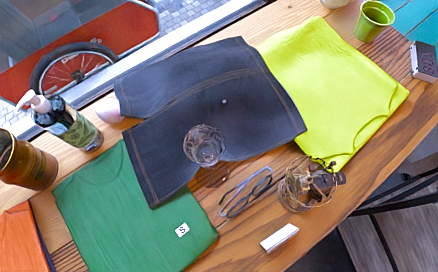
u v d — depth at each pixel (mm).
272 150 531
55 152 560
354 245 955
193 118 536
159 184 497
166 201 485
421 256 642
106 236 461
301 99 557
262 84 541
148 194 491
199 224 456
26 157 447
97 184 514
